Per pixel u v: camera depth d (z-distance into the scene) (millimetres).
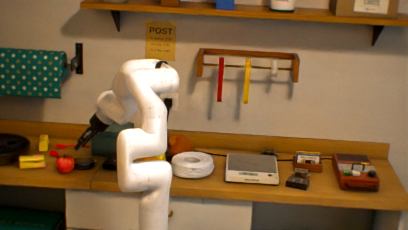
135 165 2012
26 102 2892
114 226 2552
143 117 1994
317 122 2844
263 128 2867
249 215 2503
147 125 1991
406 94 2782
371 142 2847
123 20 2751
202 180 2535
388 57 2736
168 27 2748
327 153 2864
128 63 2111
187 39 2761
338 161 2645
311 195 2447
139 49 2787
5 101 2897
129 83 1994
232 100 2835
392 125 2829
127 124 2772
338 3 2485
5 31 2796
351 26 2704
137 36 2770
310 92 2804
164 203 2061
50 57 2661
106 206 2526
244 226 2520
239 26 2731
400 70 2751
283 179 2582
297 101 2820
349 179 2492
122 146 1970
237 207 2496
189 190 2457
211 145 2883
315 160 2664
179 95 2842
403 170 2892
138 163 2024
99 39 2783
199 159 2611
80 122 2908
